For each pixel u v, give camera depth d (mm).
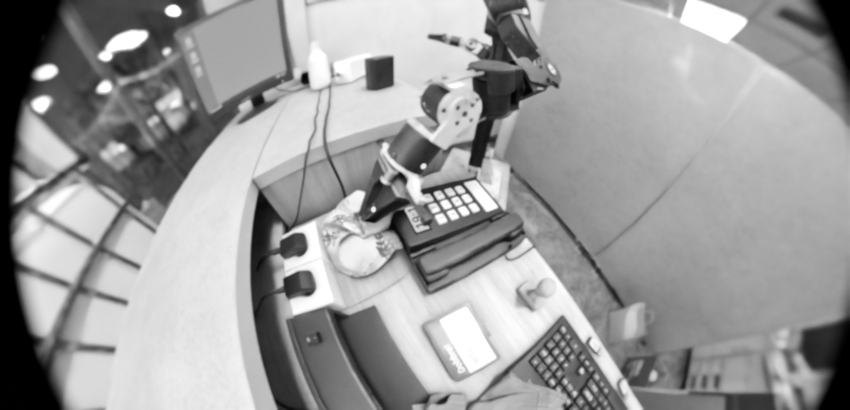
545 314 251
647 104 408
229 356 52
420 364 199
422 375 187
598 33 428
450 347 208
